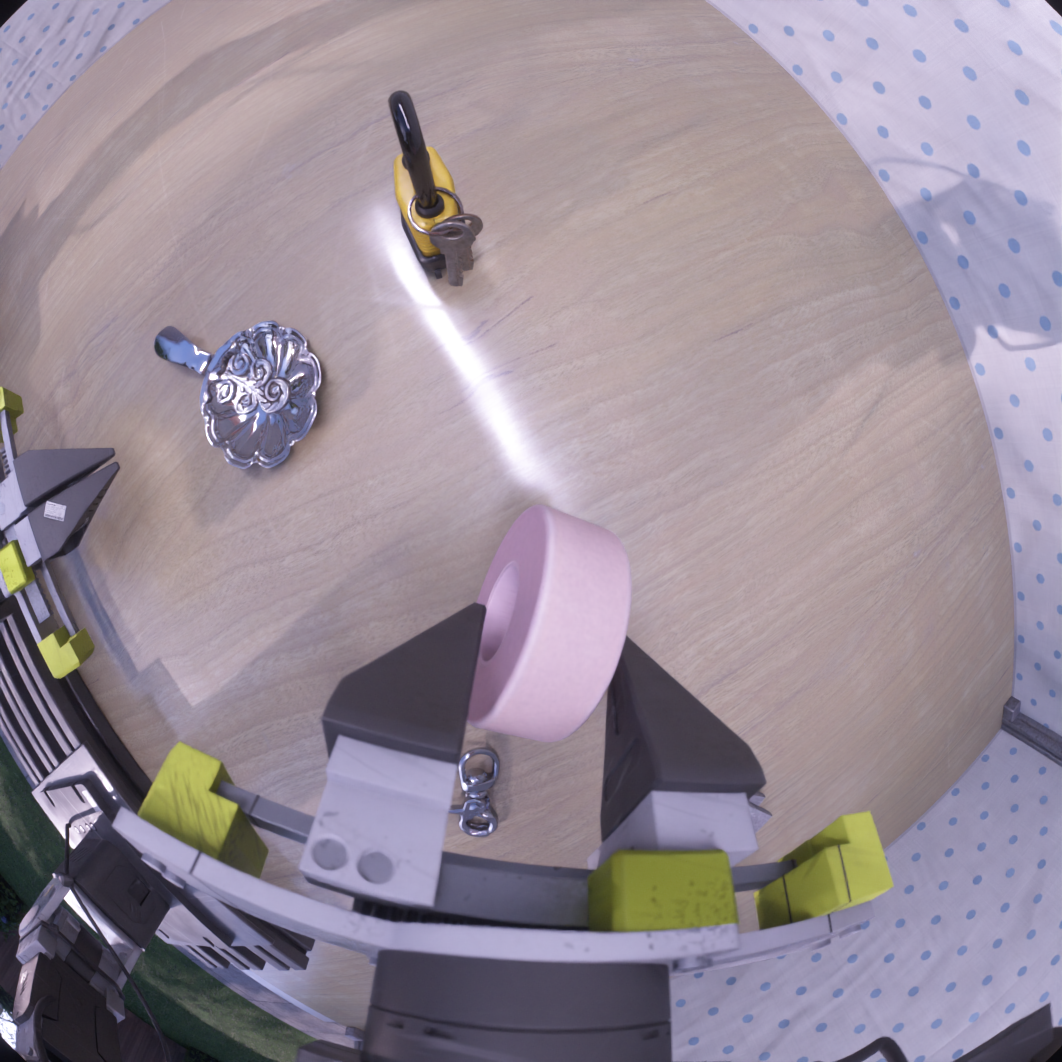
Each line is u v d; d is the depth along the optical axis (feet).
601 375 0.717
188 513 0.698
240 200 0.614
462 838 0.827
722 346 0.722
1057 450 0.563
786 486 0.764
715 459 0.749
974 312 0.653
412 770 0.244
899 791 0.930
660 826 0.243
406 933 0.168
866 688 0.849
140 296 0.621
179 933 0.659
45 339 0.594
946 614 0.846
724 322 0.716
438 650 0.346
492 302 0.689
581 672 0.363
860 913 0.198
